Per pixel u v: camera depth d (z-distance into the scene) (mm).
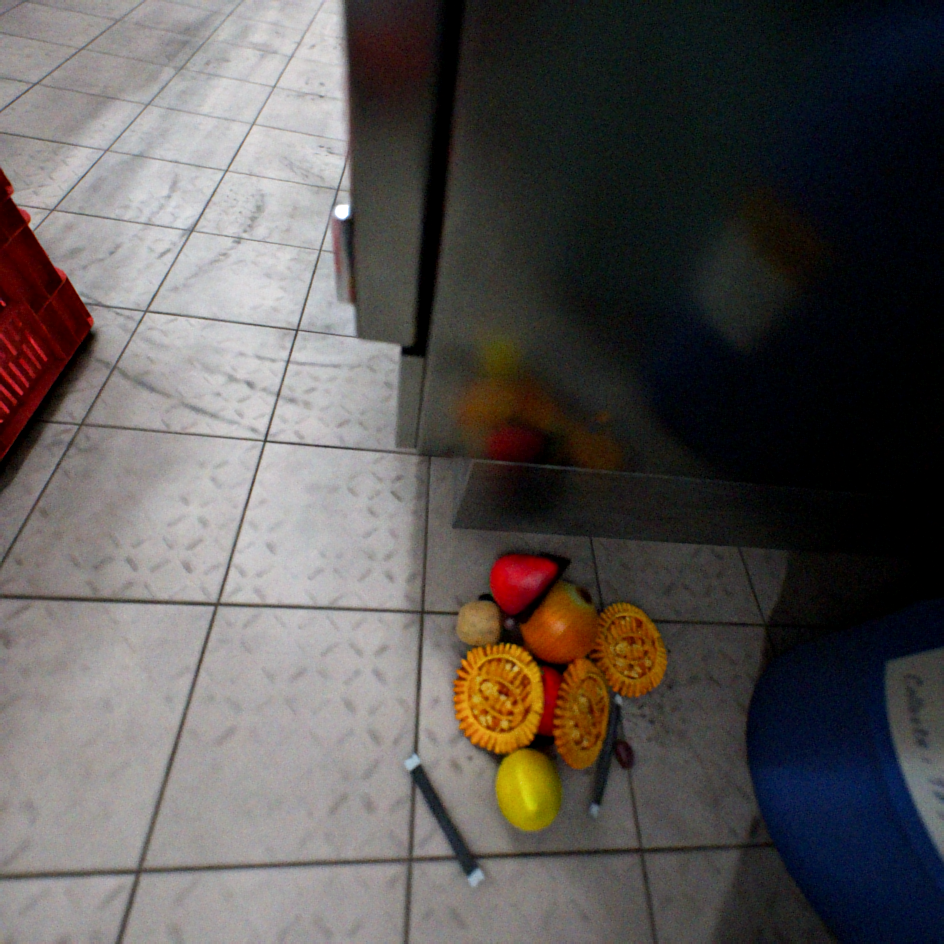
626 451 451
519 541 590
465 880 403
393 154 239
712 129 229
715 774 483
